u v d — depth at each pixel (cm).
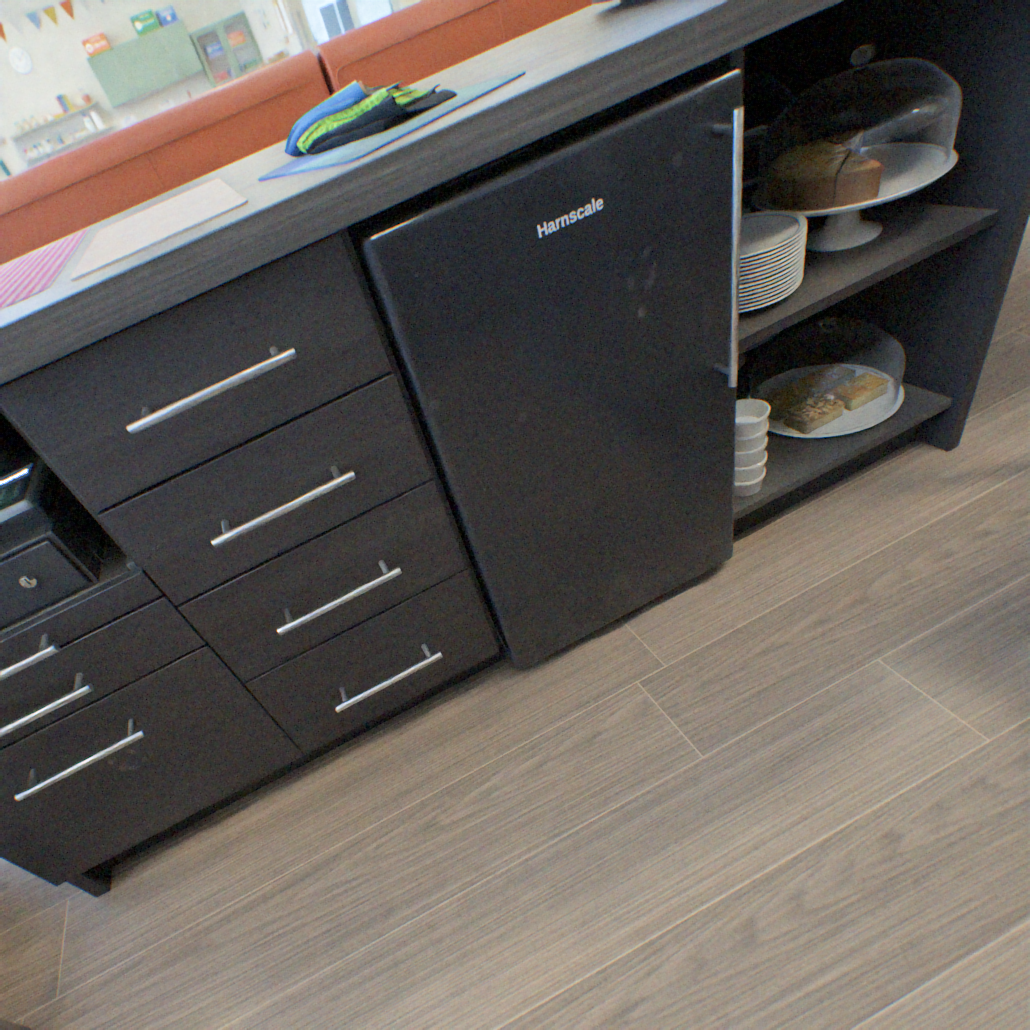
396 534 91.1
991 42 92.5
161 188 168.6
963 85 98.0
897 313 125.7
